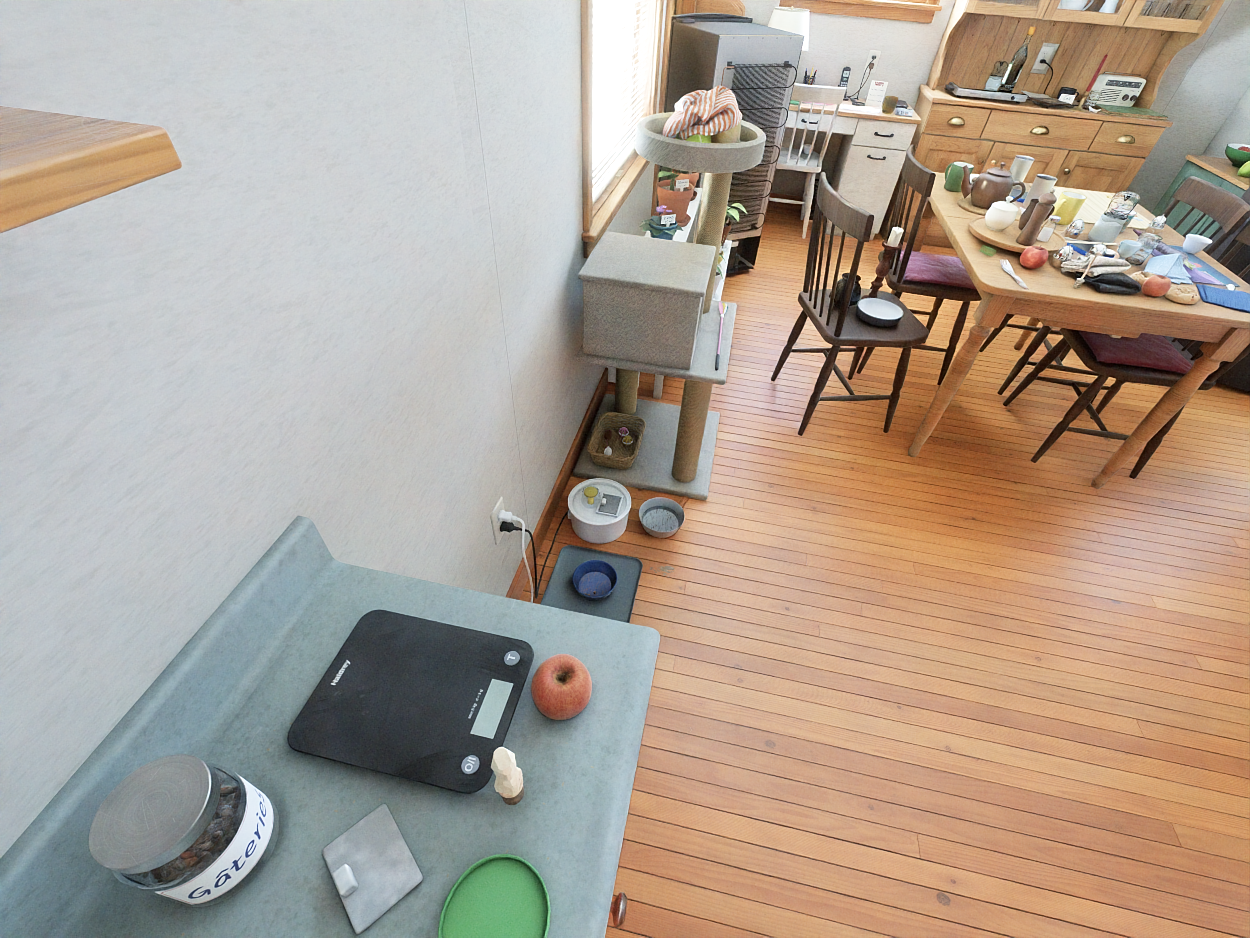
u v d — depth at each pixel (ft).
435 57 2.507
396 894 1.533
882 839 4.110
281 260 1.855
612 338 5.314
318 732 1.784
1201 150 11.655
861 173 11.743
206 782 1.375
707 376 5.340
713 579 5.703
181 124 1.453
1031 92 11.485
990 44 11.111
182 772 1.388
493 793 1.746
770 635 5.276
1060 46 10.930
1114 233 6.324
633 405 7.335
